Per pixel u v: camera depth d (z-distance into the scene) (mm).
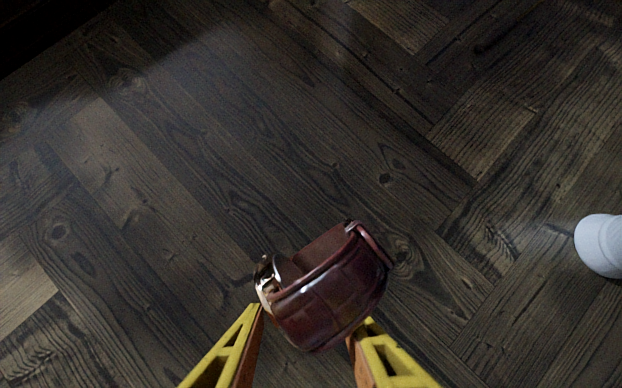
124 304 234
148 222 251
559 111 282
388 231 250
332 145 271
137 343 226
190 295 236
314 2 316
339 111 281
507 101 284
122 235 248
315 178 263
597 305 235
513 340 228
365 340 71
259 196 258
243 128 275
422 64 295
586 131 276
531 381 221
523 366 223
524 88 288
